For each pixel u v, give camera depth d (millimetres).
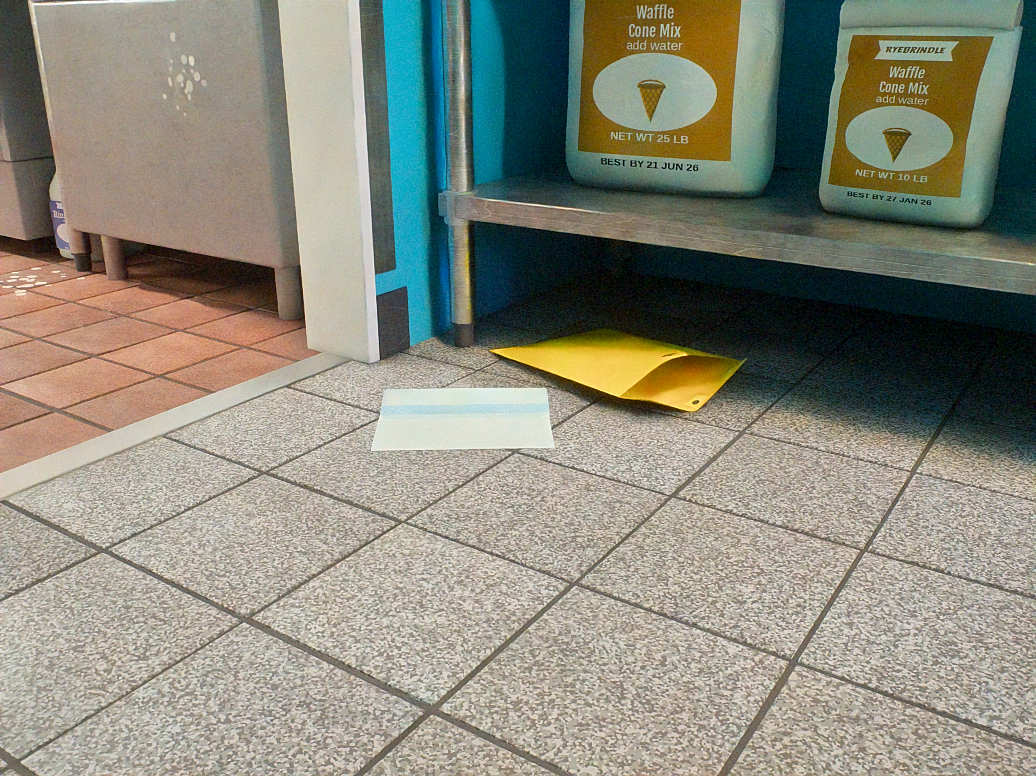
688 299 1736
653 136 1356
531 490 1021
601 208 1277
